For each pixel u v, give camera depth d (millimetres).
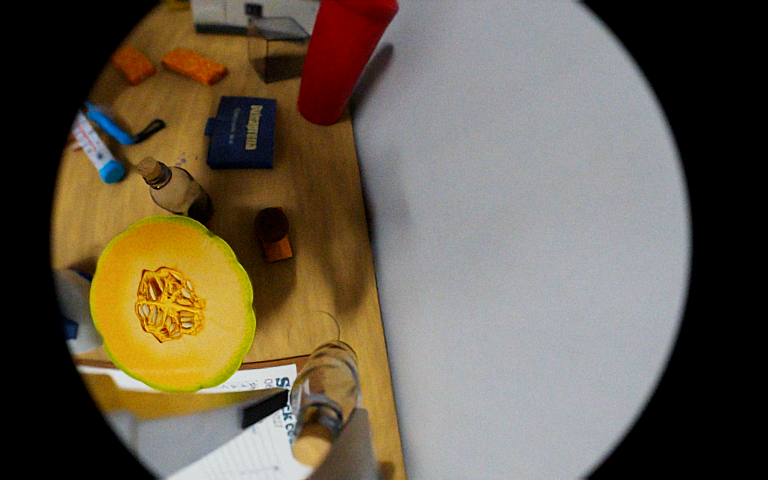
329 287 218
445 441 151
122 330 62
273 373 164
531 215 90
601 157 50
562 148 67
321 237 223
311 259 213
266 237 135
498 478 83
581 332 63
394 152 208
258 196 193
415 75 154
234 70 187
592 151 53
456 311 148
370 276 247
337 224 237
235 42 188
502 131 96
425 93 149
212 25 149
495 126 100
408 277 208
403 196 203
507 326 106
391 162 216
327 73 162
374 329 237
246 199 186
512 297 103
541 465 58
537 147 79
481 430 113
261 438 135
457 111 124
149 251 82
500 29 70
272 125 194
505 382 102
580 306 65
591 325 58
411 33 142
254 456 123
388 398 226
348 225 244
